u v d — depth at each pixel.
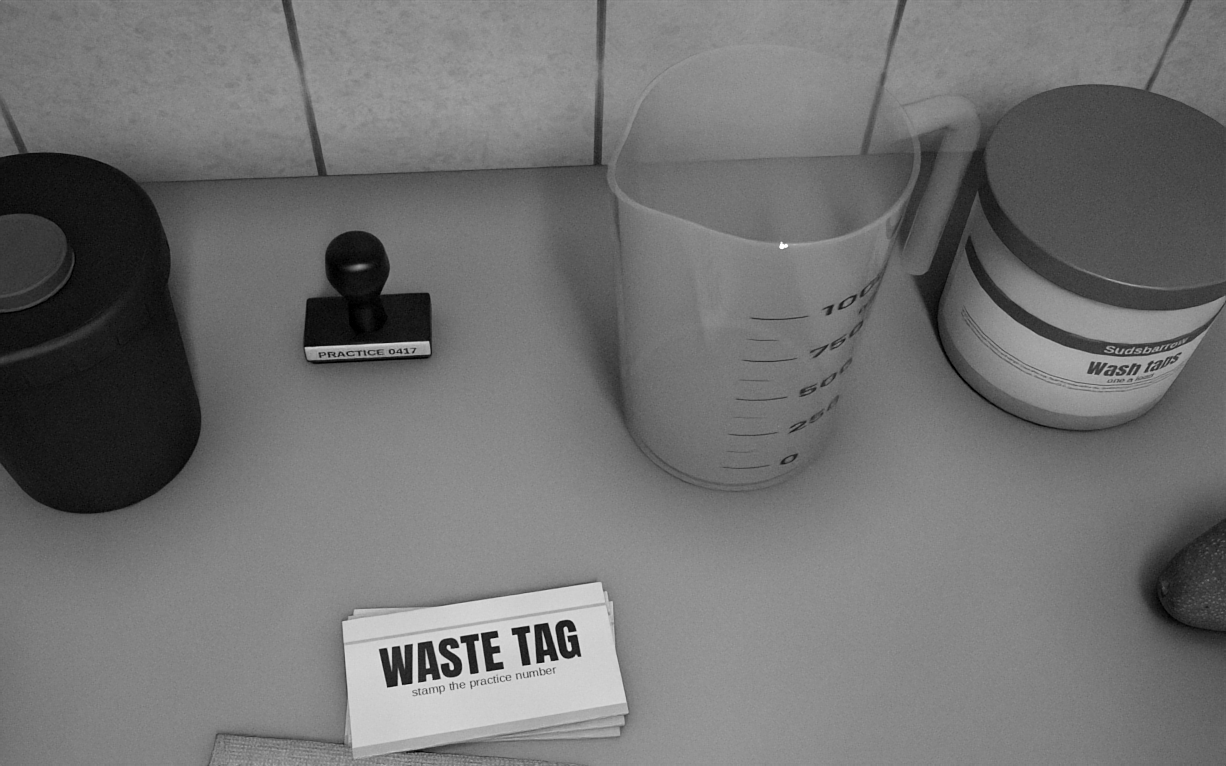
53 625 0.545
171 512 0.579
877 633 0.554
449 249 0.676
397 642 0.537
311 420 0.610
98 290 0.488
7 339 0.473
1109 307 0.545
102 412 0.518
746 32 0.652
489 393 0.623
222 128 0.673
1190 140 0.581
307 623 0.549
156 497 0.583
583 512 0.585
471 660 0.534
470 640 0.539
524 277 0.667
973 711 0.535
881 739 0.527
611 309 0.656
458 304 0.655
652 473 0.599
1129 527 0.590
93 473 0.547
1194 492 0.602
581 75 0.665
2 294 0.474
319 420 0.610
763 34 0.654
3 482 0.585
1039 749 0.526
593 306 0.657
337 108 0.669
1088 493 0.600
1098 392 0.591
